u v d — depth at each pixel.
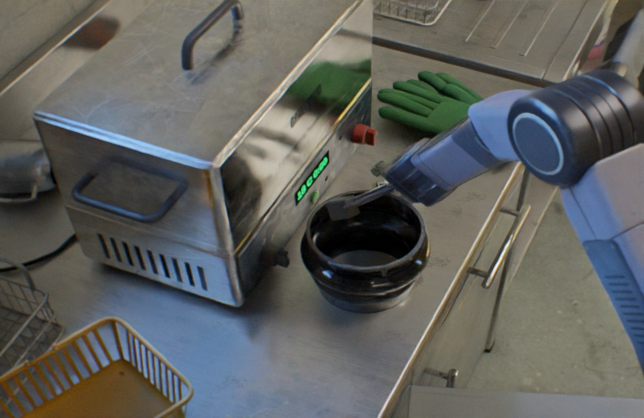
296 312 1.090
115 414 0.979
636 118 0.704
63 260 1.121
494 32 1.494
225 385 1.016
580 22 1.517
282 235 1.106
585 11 1.539
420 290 1.123
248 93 0.949
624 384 2.047
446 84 1.346
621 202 0.700
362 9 1.085
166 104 0.931
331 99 1.099
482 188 1.246
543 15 1.531
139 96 0.937
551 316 2.166
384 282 1.030
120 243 1.049
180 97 0.939
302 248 1.060
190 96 0.941
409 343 1.069
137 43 0.995
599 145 0.693
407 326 1.085
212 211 0.931
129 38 1.001
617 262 0.713
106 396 0.993
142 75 0.959
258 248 1.048
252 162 0.952
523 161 0.743
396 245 1.136
